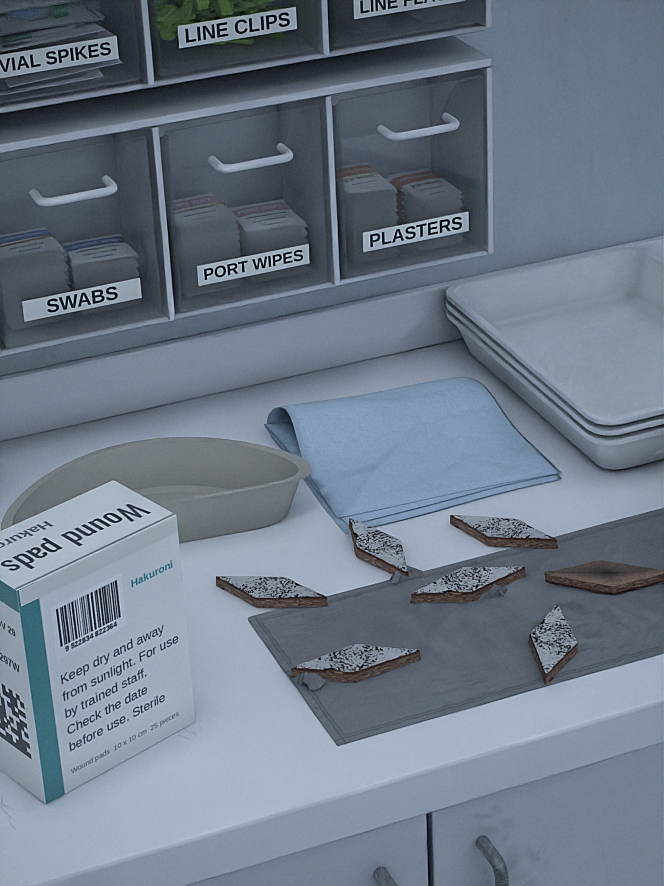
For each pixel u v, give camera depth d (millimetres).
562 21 1910
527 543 1655
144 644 1411
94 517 1393
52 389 1854
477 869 1508
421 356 1974
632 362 1893
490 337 1878
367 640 1553
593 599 1588
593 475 1758
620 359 1899
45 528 1383
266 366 1930
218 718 1475
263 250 1773
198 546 1685
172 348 1883
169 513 1393
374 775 1410
